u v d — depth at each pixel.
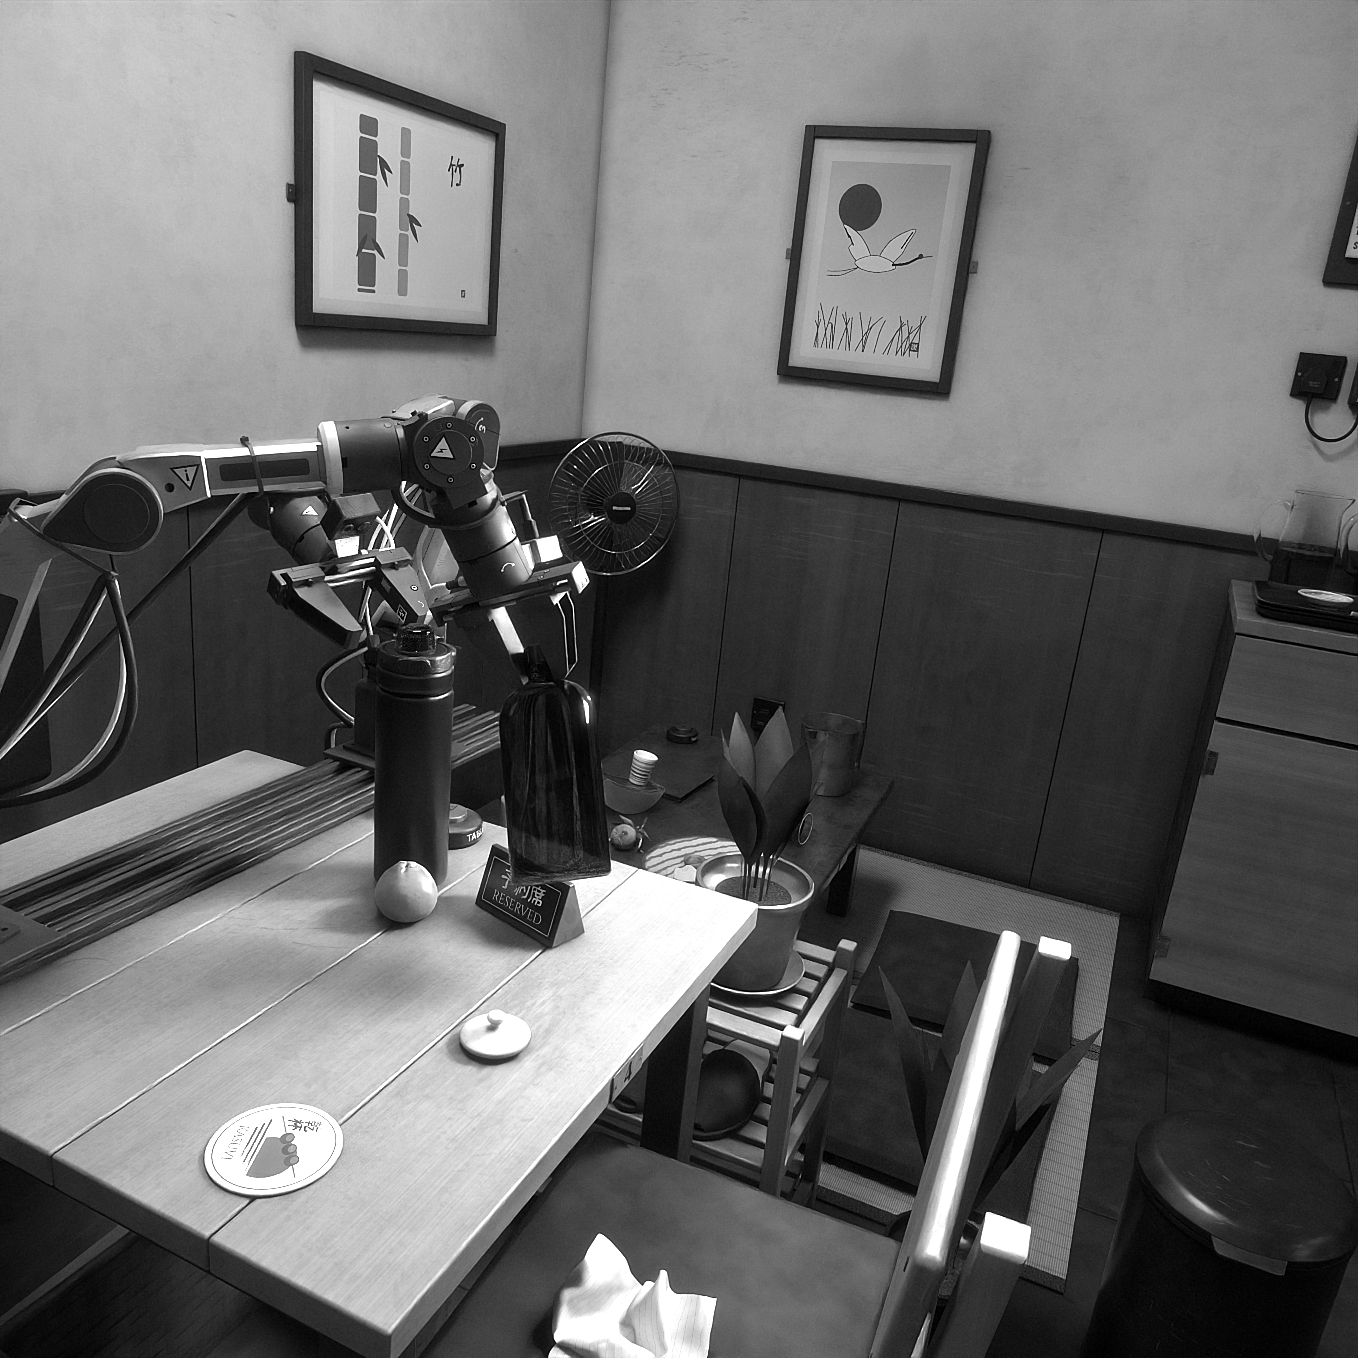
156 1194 0.715
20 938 0.926
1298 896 2.128
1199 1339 1.274
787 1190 1.615
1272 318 2.302
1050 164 2.402
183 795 1.274
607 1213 1.073
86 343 1.623
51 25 1.475
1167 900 2.252
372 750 1.374
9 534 0.813
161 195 1.685
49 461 1.608
